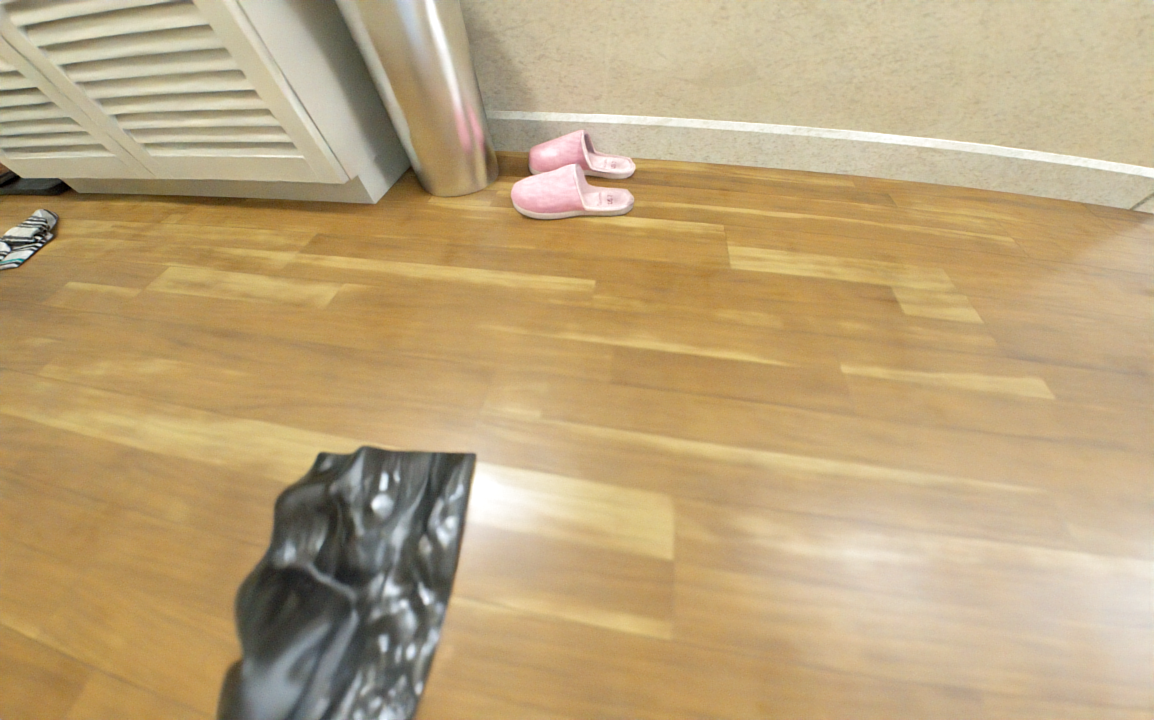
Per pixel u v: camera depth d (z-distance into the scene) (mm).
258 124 495
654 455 358
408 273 535
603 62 606
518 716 244
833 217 599
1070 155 579
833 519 316
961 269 516
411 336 460
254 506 335
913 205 621
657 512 325
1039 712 230
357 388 414
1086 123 532
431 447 368
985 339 435
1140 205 607
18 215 713
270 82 435
